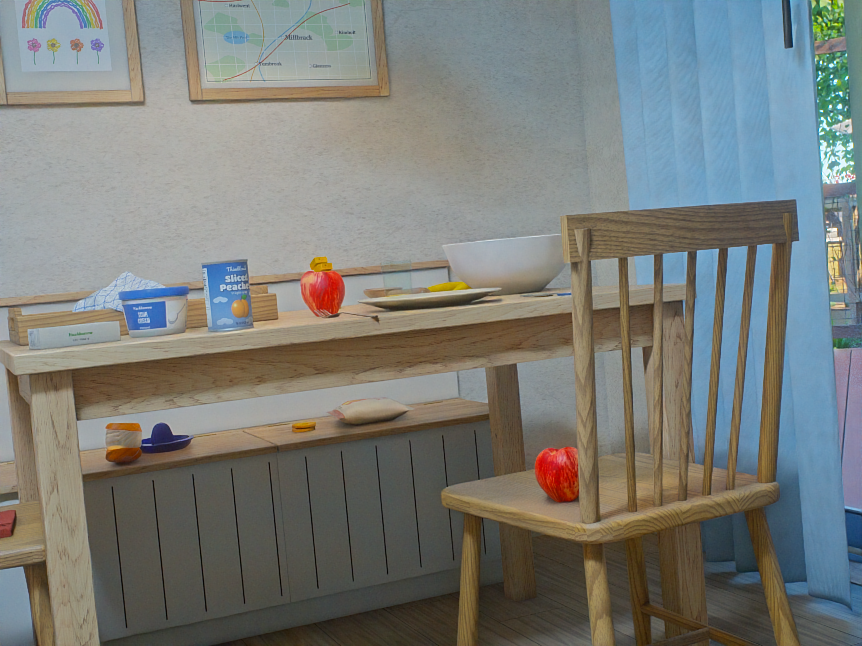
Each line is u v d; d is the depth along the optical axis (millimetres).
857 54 2433
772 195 2562
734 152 2666
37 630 1786
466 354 1923
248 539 2597
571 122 3377
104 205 2833
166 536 2522
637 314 2062
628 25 2991
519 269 2278
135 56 2838
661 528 1613
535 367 3333
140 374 1703
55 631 1646
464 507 1838
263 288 2134
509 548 2715
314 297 2012
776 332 1703
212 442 2742
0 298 2703
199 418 2909
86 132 2814
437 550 2790
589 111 3363
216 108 2945
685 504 1645
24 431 2260
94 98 2799
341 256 3087
